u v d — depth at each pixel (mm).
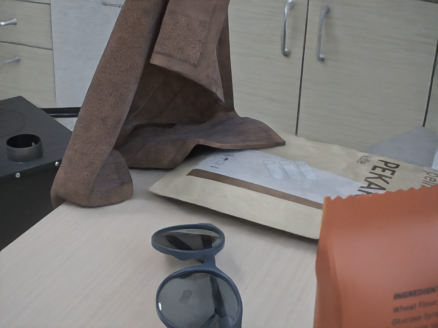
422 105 1579
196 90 609
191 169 556
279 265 473
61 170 537
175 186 543
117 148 655
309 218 496
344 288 166
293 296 440
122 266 463
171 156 585
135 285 444
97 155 524
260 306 429
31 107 1773
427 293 172
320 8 1585
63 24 1895
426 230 172
